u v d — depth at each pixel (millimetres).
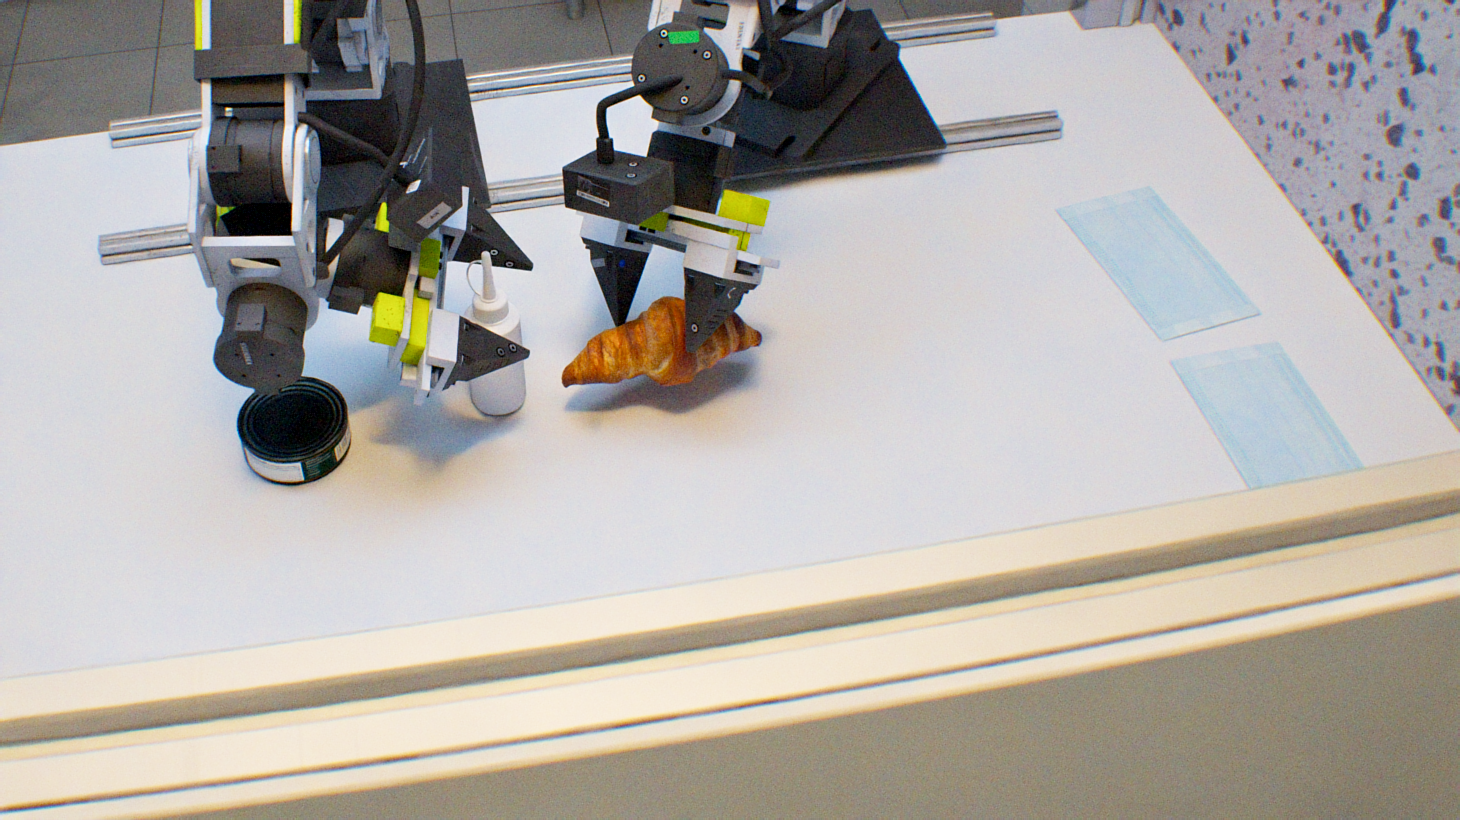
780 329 1297
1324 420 1181
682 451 1206
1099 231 1358
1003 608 407
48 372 1309
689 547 1138
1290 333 1257
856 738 386
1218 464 1161
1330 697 412
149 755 379
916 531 1136
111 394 1286
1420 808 474
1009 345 1268
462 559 1143
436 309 1136
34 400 1286
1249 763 430
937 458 1185
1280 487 418
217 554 1158
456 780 373
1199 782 433
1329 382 1214
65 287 1387
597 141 1121
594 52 3102
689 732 376
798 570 409
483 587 1123
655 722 380
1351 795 457
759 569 1120
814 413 1227
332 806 374
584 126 1515
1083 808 431
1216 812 448
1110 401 1216
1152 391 1221
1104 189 1404
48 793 372
